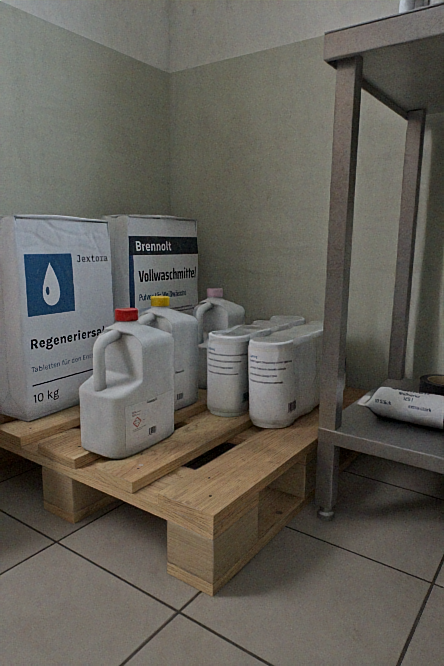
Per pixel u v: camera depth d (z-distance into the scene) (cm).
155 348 99.6
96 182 154.9
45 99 137.6
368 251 143.4
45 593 80.6
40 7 133.5
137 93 164.6
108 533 96.9
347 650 70.1
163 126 176.2
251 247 166.1
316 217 151.2
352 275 147.2
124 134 162.0
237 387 118.6
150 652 69.4
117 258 141.4
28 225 110.4
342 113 87.8
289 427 114.0
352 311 148.8
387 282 141.5
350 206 90.8
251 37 155.3
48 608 77.4
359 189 142.4
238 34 157.7
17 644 70.6
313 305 155.9
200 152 172.6
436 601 79.9
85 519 101.6
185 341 123.1
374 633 73.2
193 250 161.7
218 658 68.5
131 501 88.3
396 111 118.6
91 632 72.8
